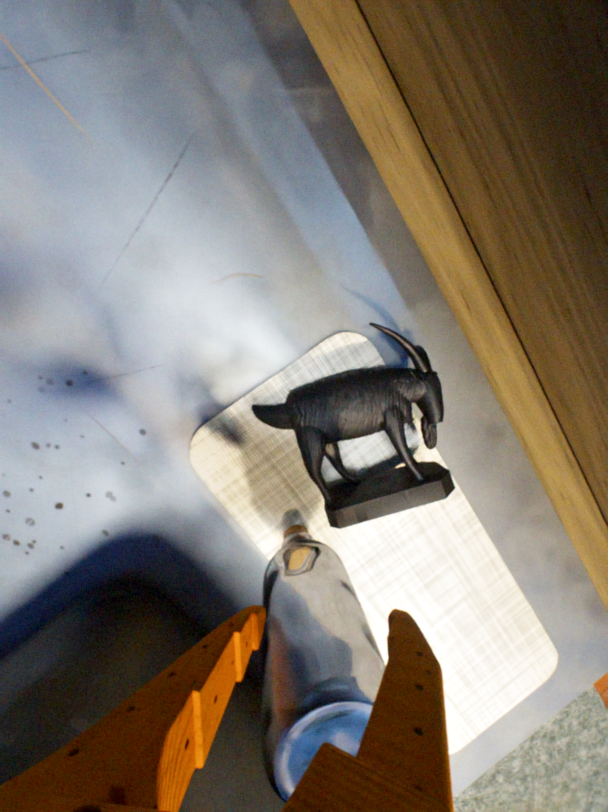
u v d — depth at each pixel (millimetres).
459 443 182
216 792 110
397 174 155
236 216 144
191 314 147
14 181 128
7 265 132
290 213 148
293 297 154
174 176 138
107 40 126
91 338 141
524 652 212
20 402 140
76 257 136
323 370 159
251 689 169
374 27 139
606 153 99
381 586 185
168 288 144
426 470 147
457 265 167
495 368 180
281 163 144
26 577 152
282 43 137
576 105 98
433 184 159
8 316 135
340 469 159
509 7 98
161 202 138
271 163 143
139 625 133
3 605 152
